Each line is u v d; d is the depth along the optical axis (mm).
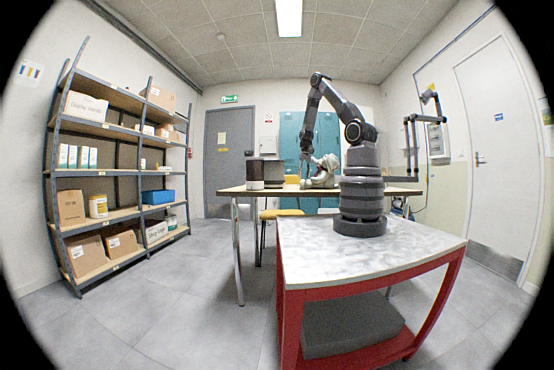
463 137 1028
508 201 470
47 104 395
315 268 330
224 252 1744
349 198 528
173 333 579
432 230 444
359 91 2830
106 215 943
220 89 3075
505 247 426
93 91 778
